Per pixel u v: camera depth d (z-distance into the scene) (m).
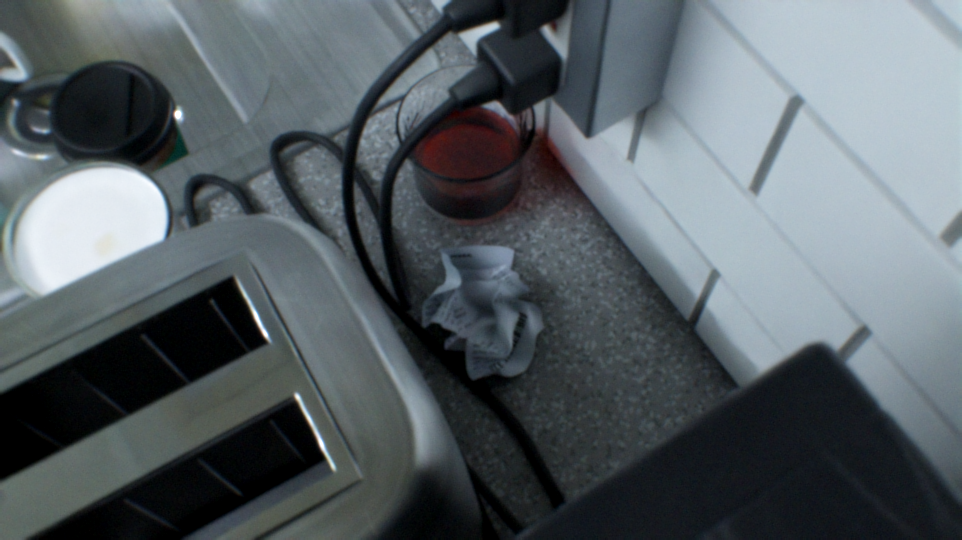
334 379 0.356
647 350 0.567
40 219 0.450
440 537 0.378
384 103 0.640
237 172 0.618
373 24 0.668
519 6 0.367
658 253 0.551
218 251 0.380
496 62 0.415
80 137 0.681
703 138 0.439
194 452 0.349
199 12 0.804
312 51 0.659
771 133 0.390
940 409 0.391
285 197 0.614
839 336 0.425
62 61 0.874
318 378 0.356
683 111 0.443
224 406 0.352
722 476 0.243
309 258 0.377
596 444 0.544
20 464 0.410
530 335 0.558
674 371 0.561
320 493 0.338
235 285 0.380
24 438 0.394
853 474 0.243
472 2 0.371
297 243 0.380
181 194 0.612
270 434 0.372
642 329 0.572
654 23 0.395
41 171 0.825
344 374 0.357
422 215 0.607
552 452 0.542
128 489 0.345
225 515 0.407
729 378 0.559
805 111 0.364
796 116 0.369
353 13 0.673
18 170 0.826
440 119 0.424
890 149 0.332
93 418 0.410
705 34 0.394
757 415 0.250
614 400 0.554
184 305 0.374
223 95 0.855
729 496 0.241
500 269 0.571
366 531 0.333
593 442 0.544
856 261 0.384
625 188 0.545
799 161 0.383
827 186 0.375
